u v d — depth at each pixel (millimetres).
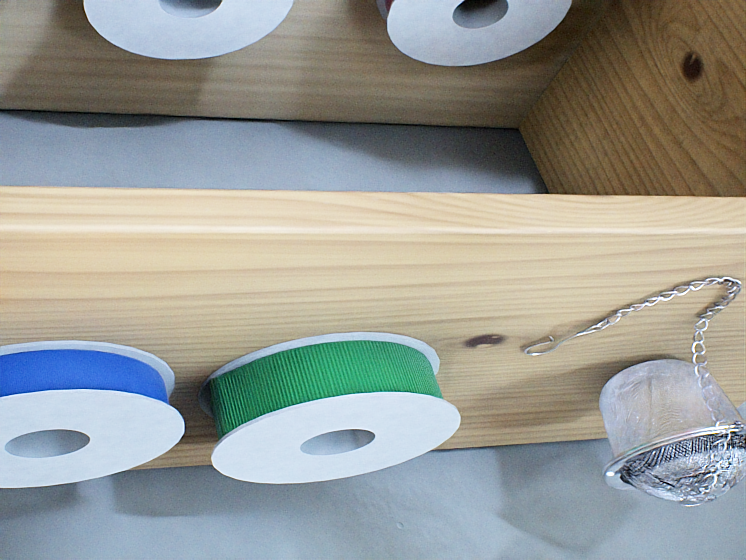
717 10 465
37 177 503
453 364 392
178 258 299
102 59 500
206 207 295
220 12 455
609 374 426
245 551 420
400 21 488
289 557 423
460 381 406
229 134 551
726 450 423
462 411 432
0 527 401
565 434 476
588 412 458
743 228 347
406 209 313
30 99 514
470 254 326
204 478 434
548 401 439
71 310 312
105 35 454
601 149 536
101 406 327
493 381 411
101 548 406
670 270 359
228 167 537
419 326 361
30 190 283
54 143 518
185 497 427
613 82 527
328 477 398
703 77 473
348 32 514
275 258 308
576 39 548
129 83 517
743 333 415
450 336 372
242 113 550
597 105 538
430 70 548
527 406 439
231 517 427
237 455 364
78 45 490
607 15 530
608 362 416
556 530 461
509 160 593
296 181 543
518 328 376
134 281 305
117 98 524
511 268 338
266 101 546
